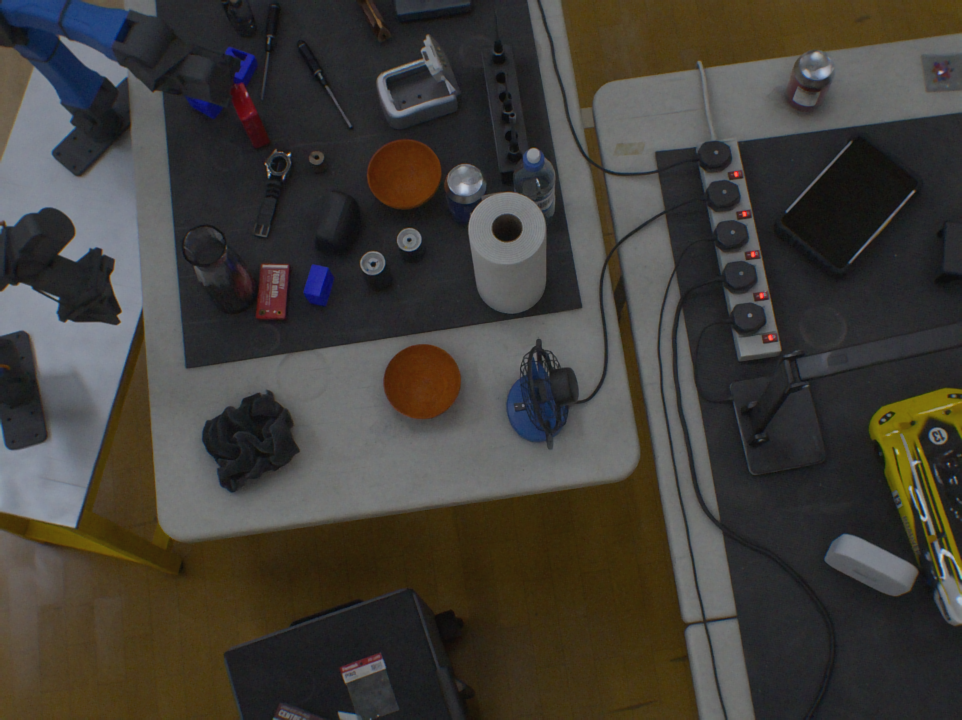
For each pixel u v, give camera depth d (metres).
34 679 2.690
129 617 2.720
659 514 2.742
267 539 2.756
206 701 2.667
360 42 2.238
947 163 2.139
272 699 2.178
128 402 2.850
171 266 2.140
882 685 1.913
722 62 3.028
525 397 1.917
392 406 2.010
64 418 2.175
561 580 2.711
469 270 2.116
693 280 2.098
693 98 2.191
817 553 1.970
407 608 2.212
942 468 1.890
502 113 2.139
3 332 2.221
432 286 2.110
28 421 2.165
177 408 2.073
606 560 2.719
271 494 2.029
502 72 2.162
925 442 1.915
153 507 2.783
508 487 2.019
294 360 2.088
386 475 2.031
